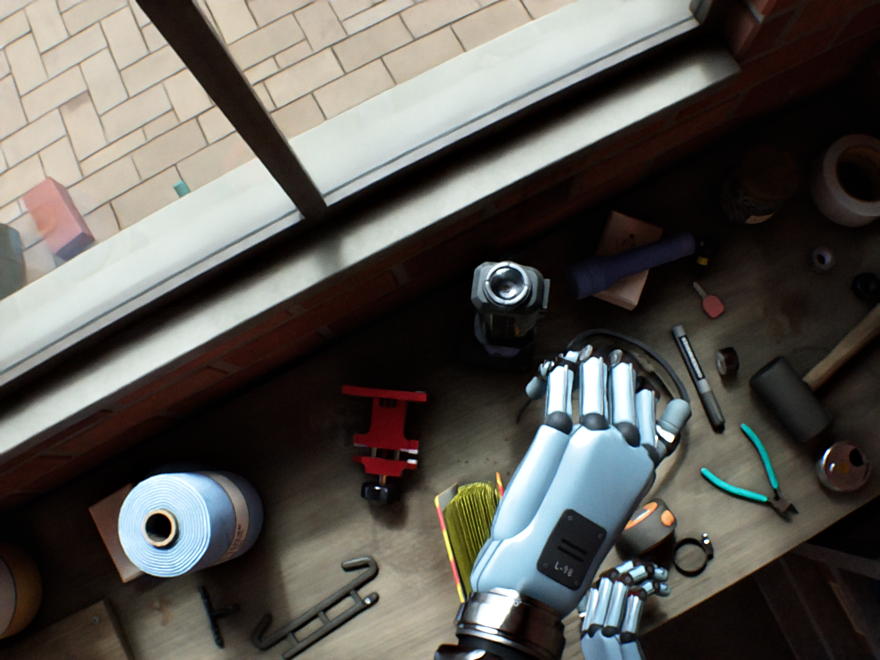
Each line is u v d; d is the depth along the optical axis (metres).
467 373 0.892
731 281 0.888
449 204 0.670
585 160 0.748
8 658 0.848
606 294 0.864
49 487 0.903
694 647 1.620
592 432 0.408
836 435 0.844
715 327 0.879
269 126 0.480
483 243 0.862
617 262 0.832
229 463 0.893
